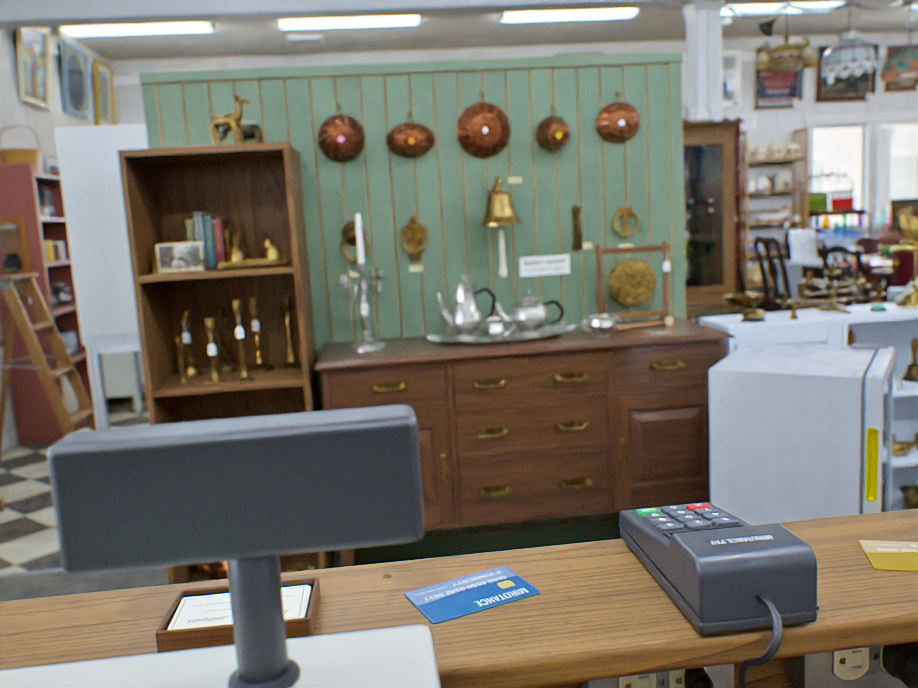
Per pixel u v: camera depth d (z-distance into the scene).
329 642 0.420
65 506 0.353
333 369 2.643
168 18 5.646
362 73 2.941
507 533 3.261
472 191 3.055
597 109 3.065
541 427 2.754
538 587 0.597
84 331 3.558
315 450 0.362
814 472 2.283
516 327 3.082
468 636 0.533
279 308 3.022
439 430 2.715
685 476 2.847
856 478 2.230
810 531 0.668
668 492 2.840
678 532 0.586
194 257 2.646
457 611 0.566
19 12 5.452
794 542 0.524
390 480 0.368
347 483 0.366
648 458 2.815
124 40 7.479
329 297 3.051
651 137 3.103
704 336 2.757
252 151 2.590
